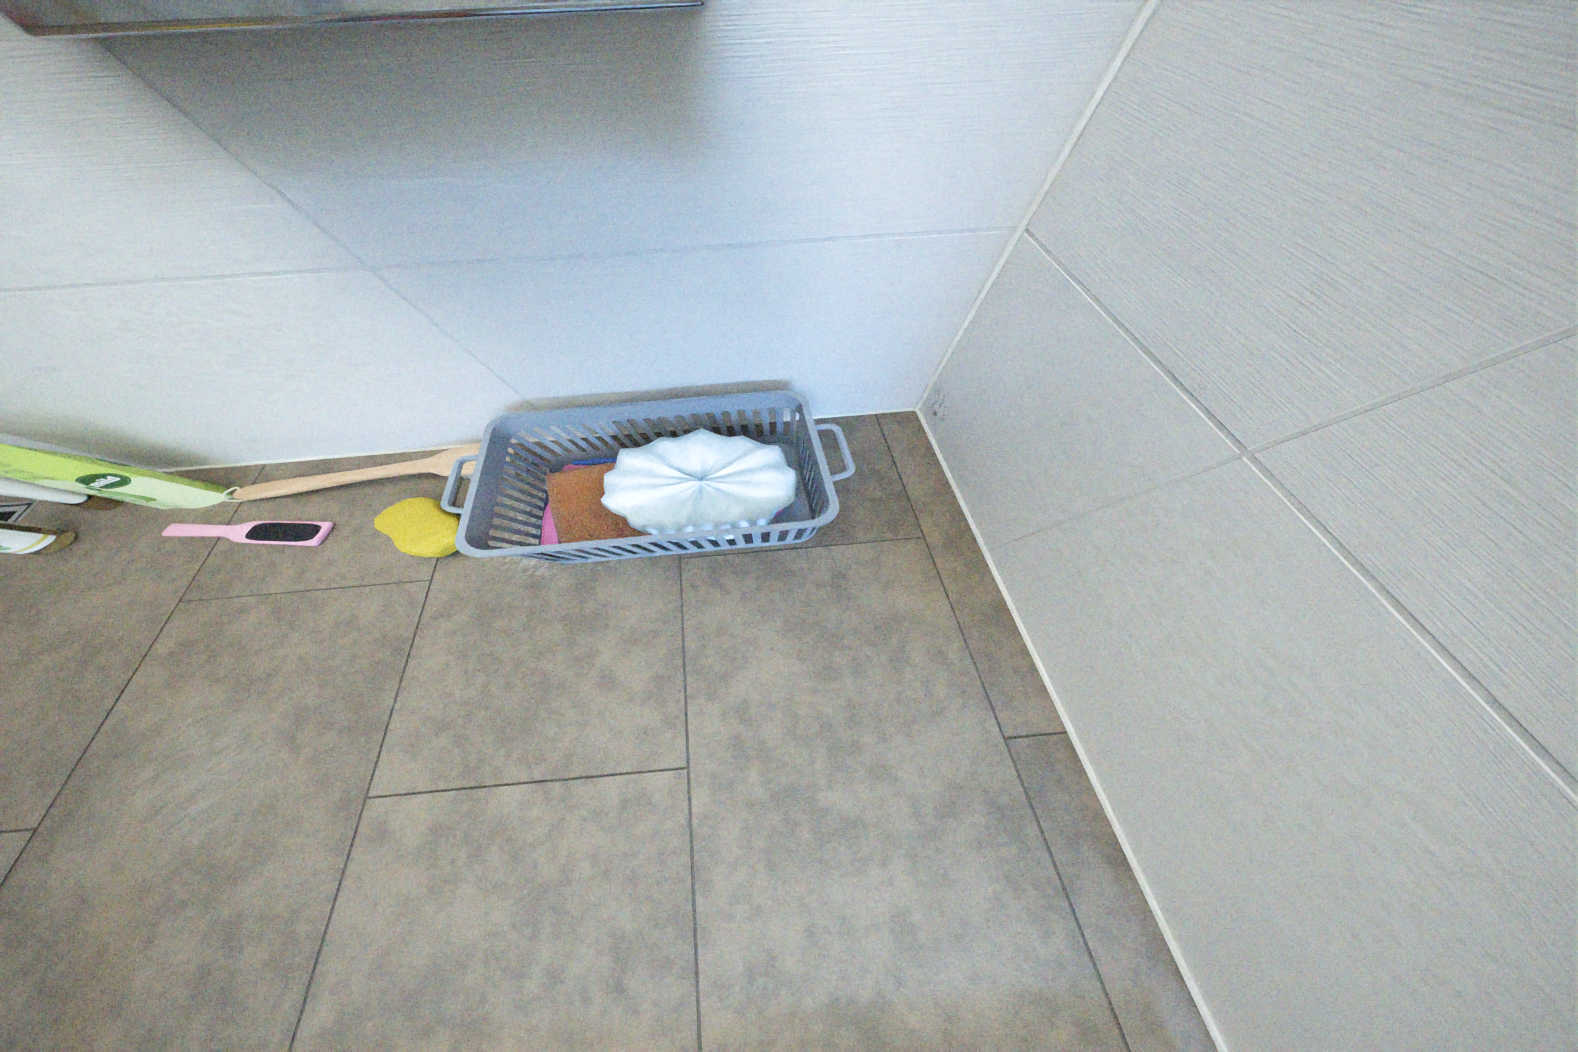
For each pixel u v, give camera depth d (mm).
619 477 388
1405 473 147
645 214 275
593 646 414
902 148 250
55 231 254
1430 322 136
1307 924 204
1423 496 144
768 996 284
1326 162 152
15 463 397
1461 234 127
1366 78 140
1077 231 263
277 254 280
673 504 397
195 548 490
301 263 288
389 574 464
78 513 523
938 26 199
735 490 399
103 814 353
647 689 391
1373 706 166
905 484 505
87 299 301
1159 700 266
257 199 247
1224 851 240
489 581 455
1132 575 269
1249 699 212
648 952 298
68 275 282
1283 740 200
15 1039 285
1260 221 173
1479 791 143
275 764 368
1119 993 280
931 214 293
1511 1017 145
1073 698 351
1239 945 242
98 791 362
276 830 343
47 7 158
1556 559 121
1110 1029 272
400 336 361
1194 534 224
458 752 369
